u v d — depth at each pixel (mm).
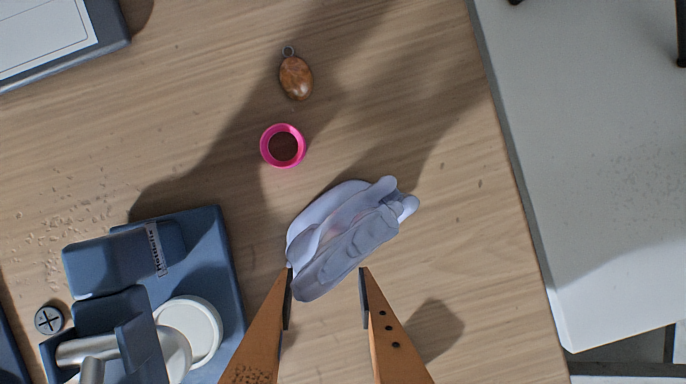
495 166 298
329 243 165
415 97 296
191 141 298
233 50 296
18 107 298
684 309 422
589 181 417
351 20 294
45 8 284
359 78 296
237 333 289
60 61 286
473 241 300
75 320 198
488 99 296
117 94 297
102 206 301
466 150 298
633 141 416
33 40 285
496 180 298
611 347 1214
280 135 298
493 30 412
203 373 290
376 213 156
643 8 410
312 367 305
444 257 301
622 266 421
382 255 301
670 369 617
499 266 301
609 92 414
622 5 410
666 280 421
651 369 616
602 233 420
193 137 298
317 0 294
